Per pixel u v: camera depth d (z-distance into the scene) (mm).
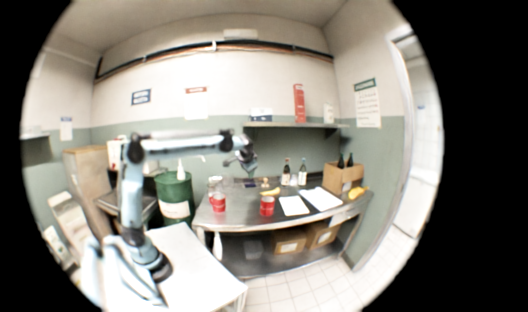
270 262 807
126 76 1131
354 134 924
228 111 1153
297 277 675
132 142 231
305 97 1126
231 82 1130
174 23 1067
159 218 1270
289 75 1111
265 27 1064
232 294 216
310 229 915
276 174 1195
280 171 1191
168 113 1163
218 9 973
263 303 459
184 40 1092
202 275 295
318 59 1081
